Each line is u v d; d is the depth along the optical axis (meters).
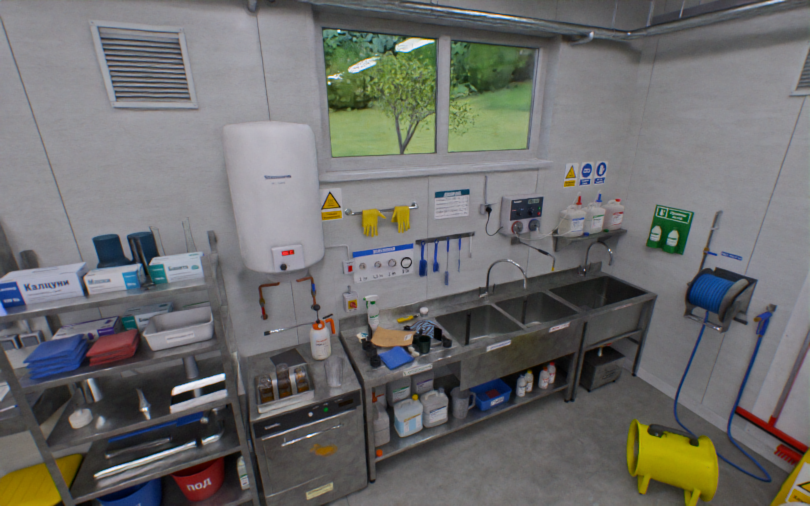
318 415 2.031
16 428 1.668
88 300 1.557
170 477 2.308
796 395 2.410
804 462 2.093
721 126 2.581
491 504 2.302
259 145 1.634
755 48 2.355
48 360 1.607
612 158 3.247
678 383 3.120
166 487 2.245
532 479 2.461
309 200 1.843
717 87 2.570
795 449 2.433
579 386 3.317
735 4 2.219
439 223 2.699
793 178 2.279
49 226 1.768
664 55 2.853
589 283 3.466
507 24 2.310
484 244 2.940
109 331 1.870
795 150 2.253
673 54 2.794
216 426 2.191
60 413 2.041
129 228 1.907
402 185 2.479
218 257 2.087
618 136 3.193
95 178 1.785
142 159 1.839
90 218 1.825
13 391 1.527
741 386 2.663
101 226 1.854
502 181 2.820
